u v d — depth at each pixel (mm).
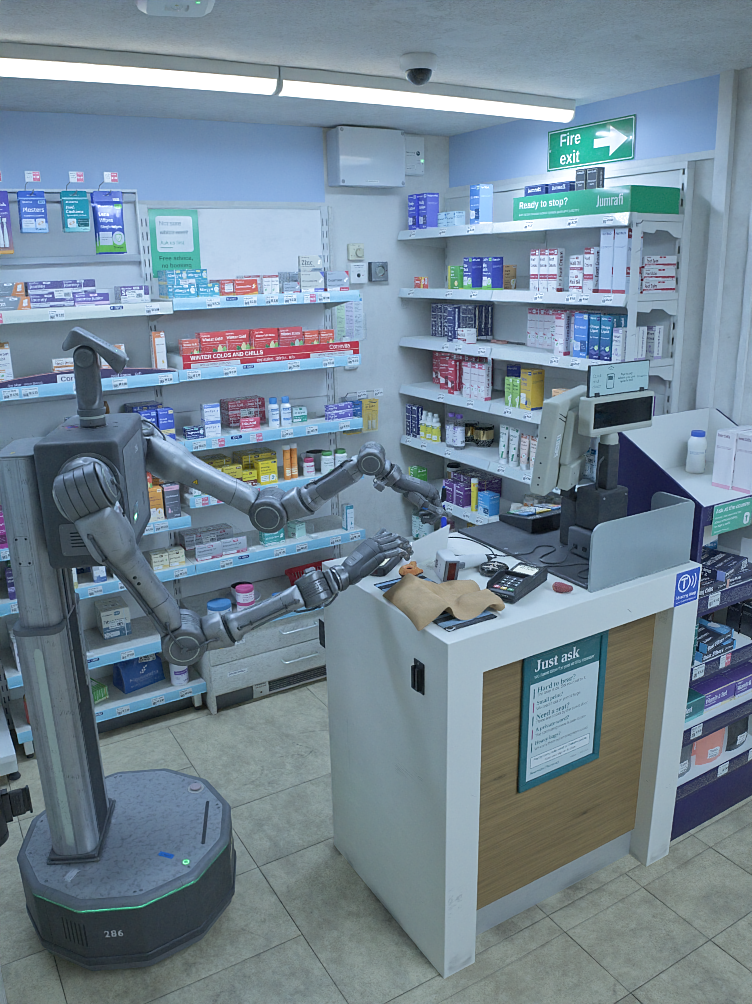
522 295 2921
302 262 3070
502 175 3327
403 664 1915
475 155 3453
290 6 1723
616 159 2797
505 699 1950
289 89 2283
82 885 1994
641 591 2028
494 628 1796
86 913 1935
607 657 2115
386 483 2130
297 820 2616
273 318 3337
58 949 2009
